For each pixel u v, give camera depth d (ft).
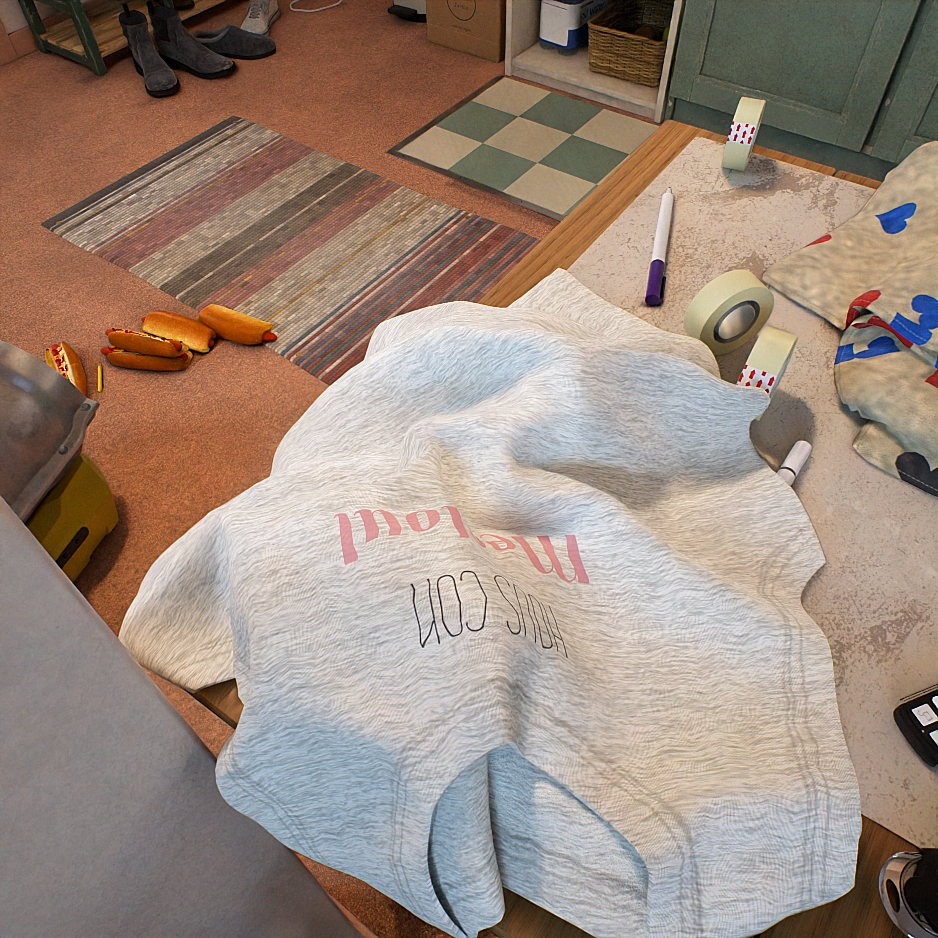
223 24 8.786
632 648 1.193
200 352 5.434
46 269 6.056
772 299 1.647
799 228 2.011
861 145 6.303
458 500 1.294
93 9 8.658
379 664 1.070
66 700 0.912
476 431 1.295
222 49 8.196
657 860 0.960
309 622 1.096
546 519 1.274
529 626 1.072
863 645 1.293
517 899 1.073
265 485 1.443
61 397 3.799
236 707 1.251
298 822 1.178
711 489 1.455
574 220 2.058
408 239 6.179
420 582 1.075
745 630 1.180
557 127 7.217
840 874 1.013
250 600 1.127
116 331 5.300
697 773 1.049
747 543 1.362
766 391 1.483
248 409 5.086
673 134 2.318
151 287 5.892
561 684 1.079
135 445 4.914
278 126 7.348
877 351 1.649
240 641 1.238
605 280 1.897
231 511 1.260
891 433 1.545
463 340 1.403
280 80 7.921
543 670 1.074
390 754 1.037
